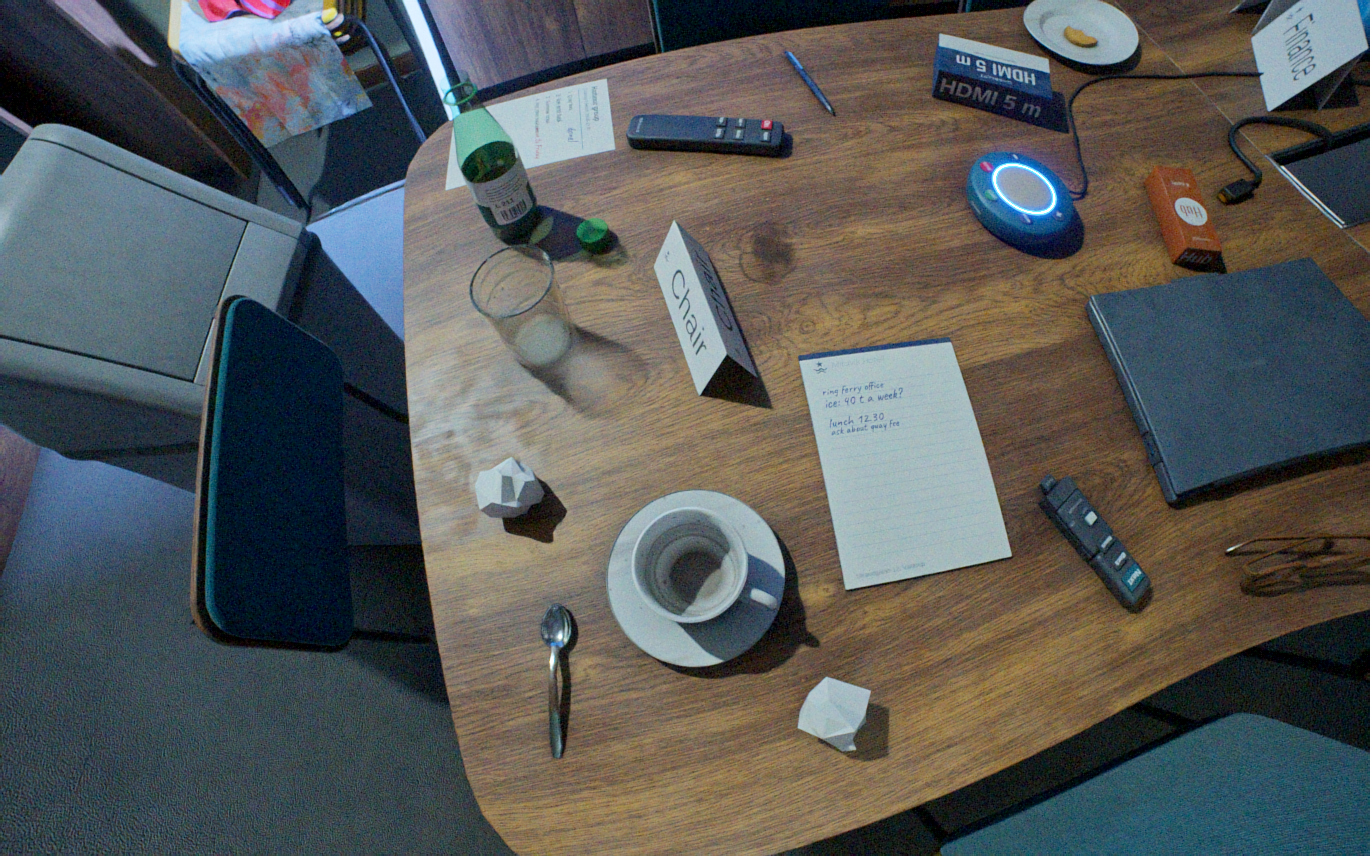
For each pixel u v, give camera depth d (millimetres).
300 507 595
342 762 1120
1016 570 485
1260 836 374
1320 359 512
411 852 1053
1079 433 523
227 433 516
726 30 814
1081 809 467
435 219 650
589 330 583
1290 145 644
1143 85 696
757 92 695
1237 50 711
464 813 1084
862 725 438
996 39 735
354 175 1722
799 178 639
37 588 1288
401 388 1118
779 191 633
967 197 611
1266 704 1058
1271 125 658
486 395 565
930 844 1024
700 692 467
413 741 1137
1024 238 577
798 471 525
